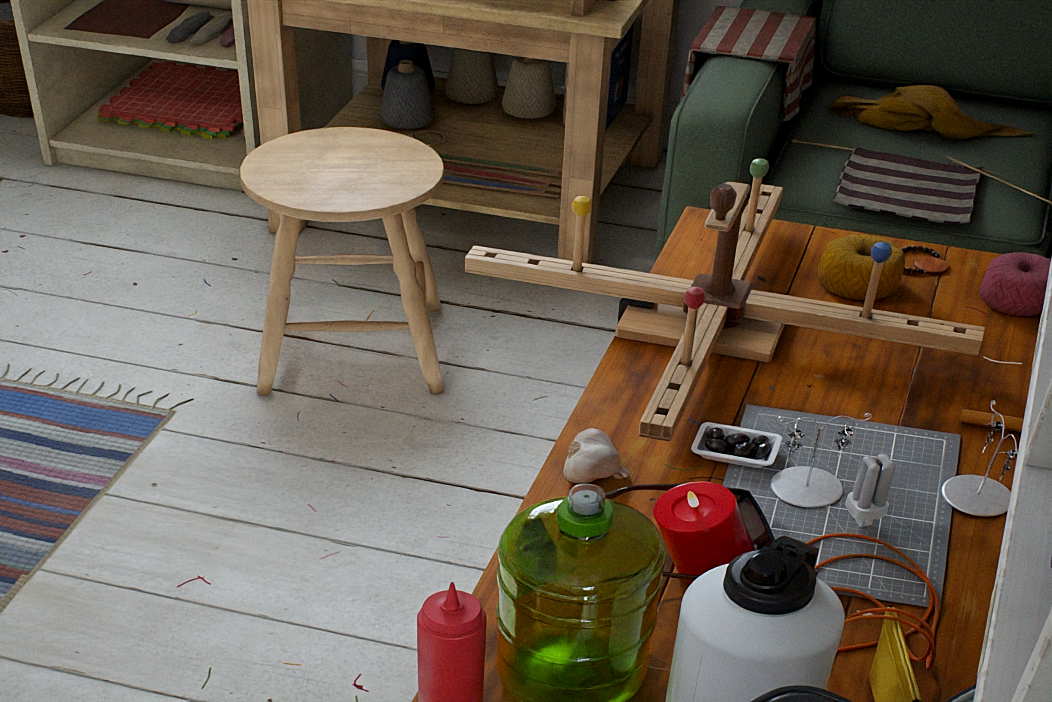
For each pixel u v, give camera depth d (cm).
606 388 185.4
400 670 239.8
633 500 169.6
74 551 258.7
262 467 277.1
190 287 321.8
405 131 346.8
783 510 168.6
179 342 306.4
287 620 247.6
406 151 281.0
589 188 310.1
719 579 131.2
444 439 284.8
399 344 307.9
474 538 264.0
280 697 234.7
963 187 280.8
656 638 153.4
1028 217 277.1
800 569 127.3
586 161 305.9
